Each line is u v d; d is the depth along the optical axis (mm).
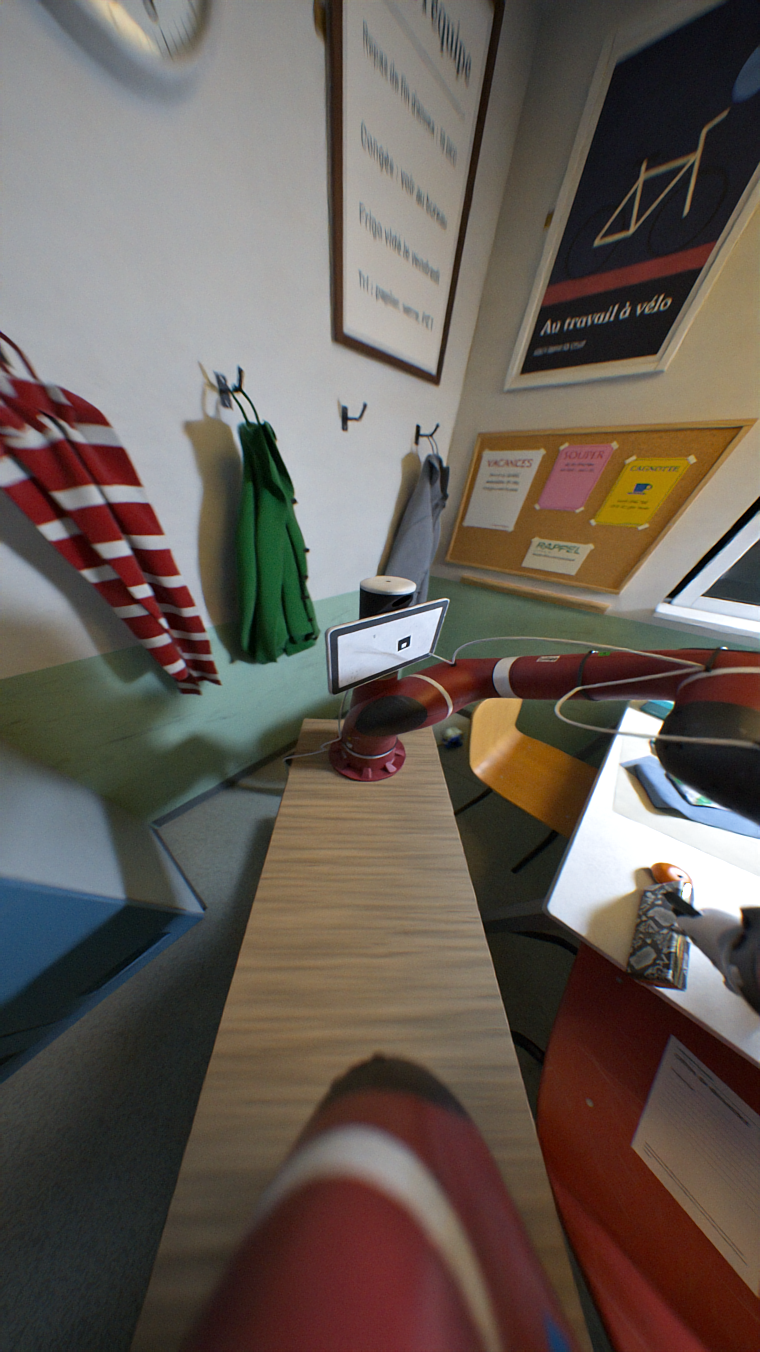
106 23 332
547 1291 151
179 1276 275
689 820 702
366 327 710
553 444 952
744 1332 373
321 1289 87
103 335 472
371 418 860
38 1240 573
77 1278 548
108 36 337
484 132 658
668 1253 409
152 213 440
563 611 1218
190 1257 282
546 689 485
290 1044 391
